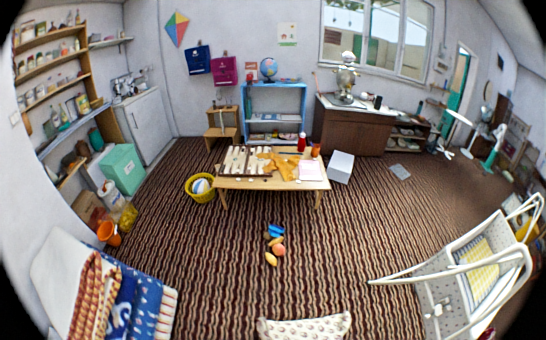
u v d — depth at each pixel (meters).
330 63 1.749
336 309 0.659
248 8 1.341
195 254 0.952
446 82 1.476
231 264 0.923
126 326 0.244
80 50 0.619
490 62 0.946
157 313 0.434
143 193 1.357
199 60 1.555
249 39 1.559
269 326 0.542
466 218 0.924
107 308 0.225
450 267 0.279
